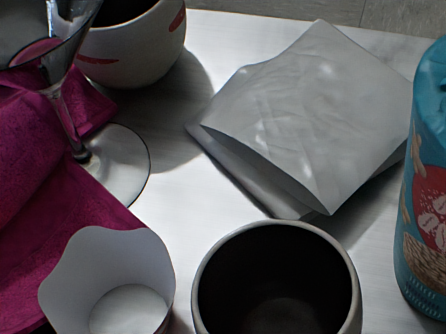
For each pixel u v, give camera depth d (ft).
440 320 1.613
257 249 1.509
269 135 1.696
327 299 1.585
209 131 1.758
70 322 1.579
